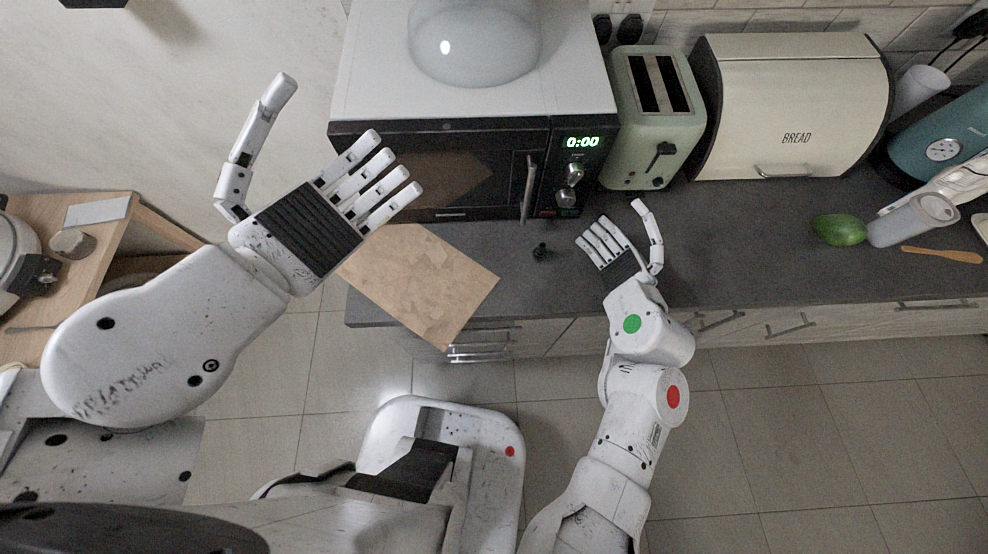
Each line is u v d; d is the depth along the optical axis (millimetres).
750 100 693
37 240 1016
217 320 220
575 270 702
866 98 702
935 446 1407
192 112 907
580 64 569
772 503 1315
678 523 1284
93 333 184
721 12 744
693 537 1267
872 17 772
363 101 524
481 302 669
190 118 924
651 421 417
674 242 734
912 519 1302
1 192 1148
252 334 232
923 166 756
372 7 623
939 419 1450
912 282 705
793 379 1507
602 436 427
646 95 677
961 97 702
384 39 586
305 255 298
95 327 185
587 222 750
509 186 635
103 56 764
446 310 660
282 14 707
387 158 320
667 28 768
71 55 758
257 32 736
